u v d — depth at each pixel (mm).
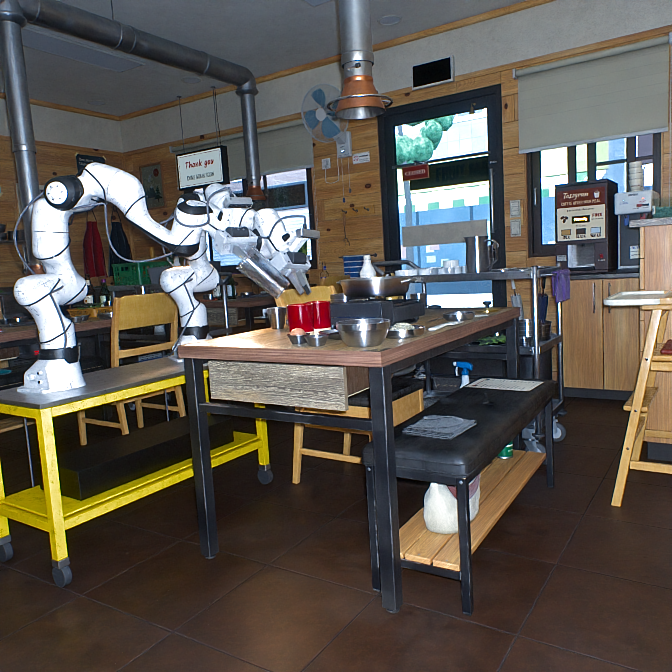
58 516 1889
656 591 1693
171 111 6047
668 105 3775
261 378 1784
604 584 1741
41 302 1971
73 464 2098
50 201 1909
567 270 2815
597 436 3086
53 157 5850
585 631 1535
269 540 2142
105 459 2131
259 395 1797
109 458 2139
